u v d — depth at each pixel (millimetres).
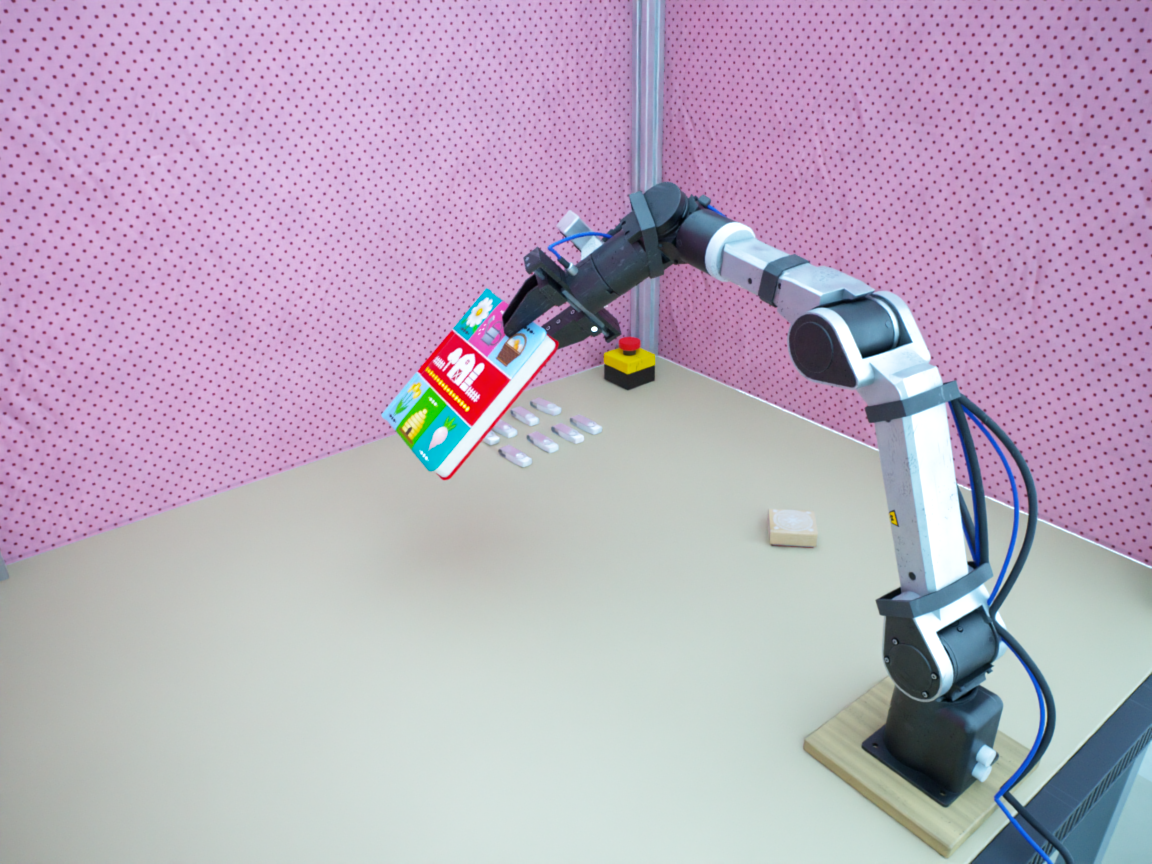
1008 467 724
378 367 1378
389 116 1242
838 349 706
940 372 1222
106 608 1051
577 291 935
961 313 1169
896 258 1223
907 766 785
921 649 716
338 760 835
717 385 1581
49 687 932
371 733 864
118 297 1107
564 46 1377
